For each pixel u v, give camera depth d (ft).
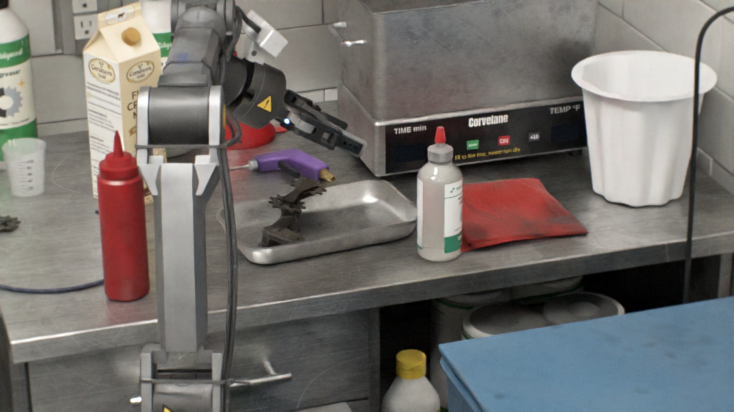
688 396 6.660
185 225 5.979
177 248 5.995
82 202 8.266
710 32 8.350
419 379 8.120
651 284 8.936
